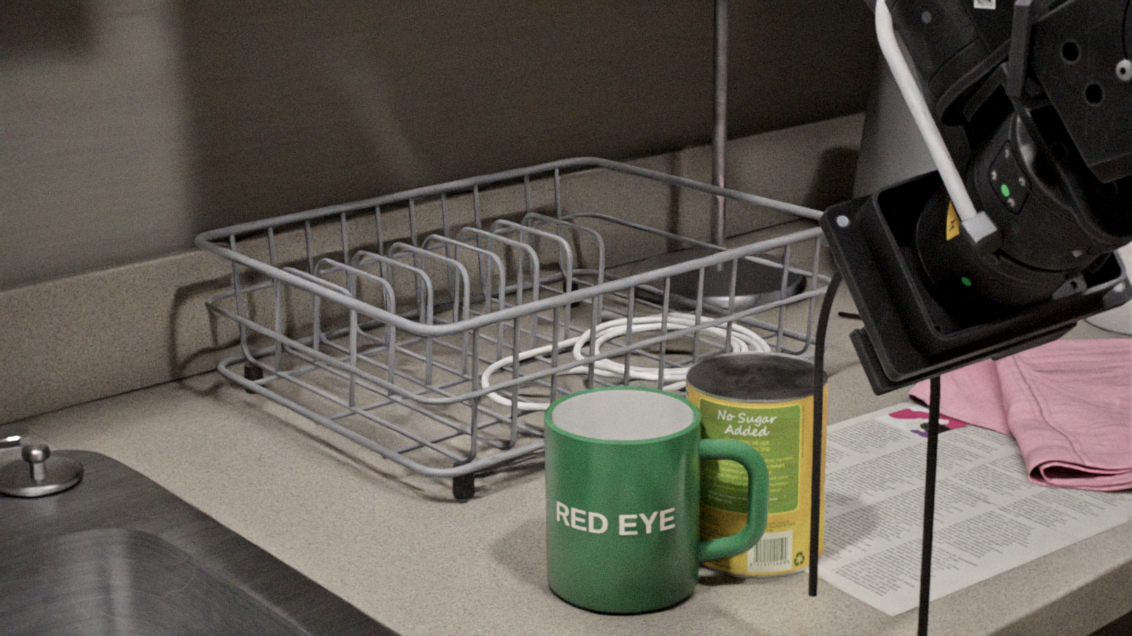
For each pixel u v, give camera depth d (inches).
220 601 36.63
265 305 49.70
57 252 45.78
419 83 52.19
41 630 38.61
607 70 57.02
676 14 58.48
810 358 46.96
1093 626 36.61
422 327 38.23
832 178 64.80
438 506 40.01
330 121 50.43
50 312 45.40
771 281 55.01
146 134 46.69
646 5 57.50
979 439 43.46
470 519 39.30
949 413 44.95
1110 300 25.89
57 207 45.49
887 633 33.99
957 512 39.31
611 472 33.79
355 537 38.47
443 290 53.84
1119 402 45.54
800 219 64.20
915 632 34.01
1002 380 45.67
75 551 38.69
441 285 53.75
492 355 50.05
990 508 39.50
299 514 39.68
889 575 36.35
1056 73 20.86
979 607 34.97
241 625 36.05
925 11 22.98
